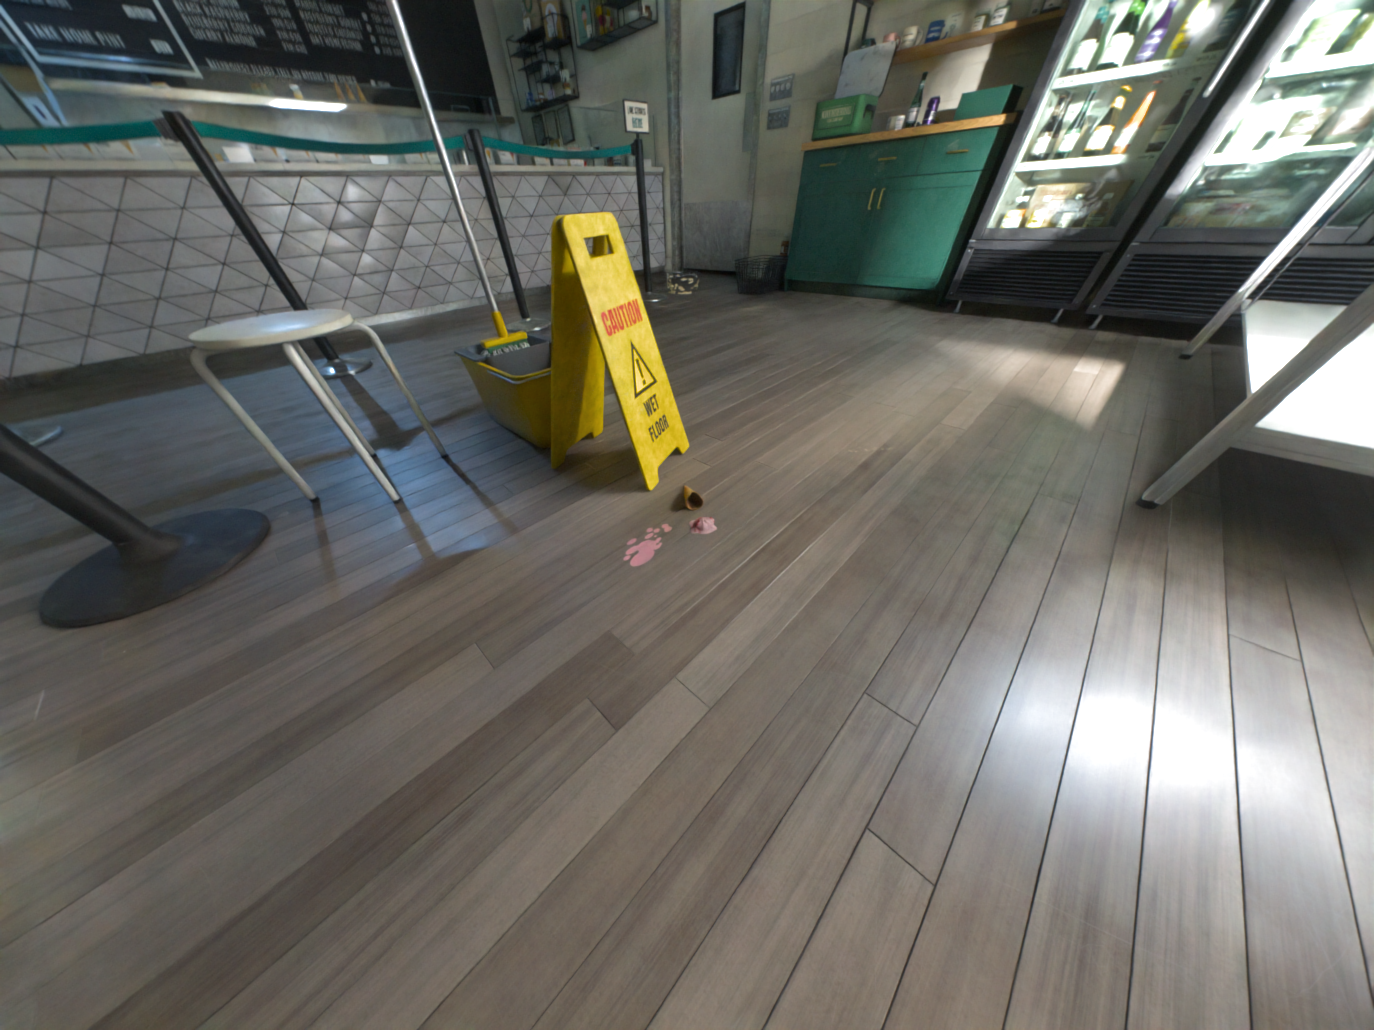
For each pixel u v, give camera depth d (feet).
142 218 6.737
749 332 7.520
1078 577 2.515
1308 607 2.267
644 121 8.305
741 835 1.571
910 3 7.528
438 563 2.888
